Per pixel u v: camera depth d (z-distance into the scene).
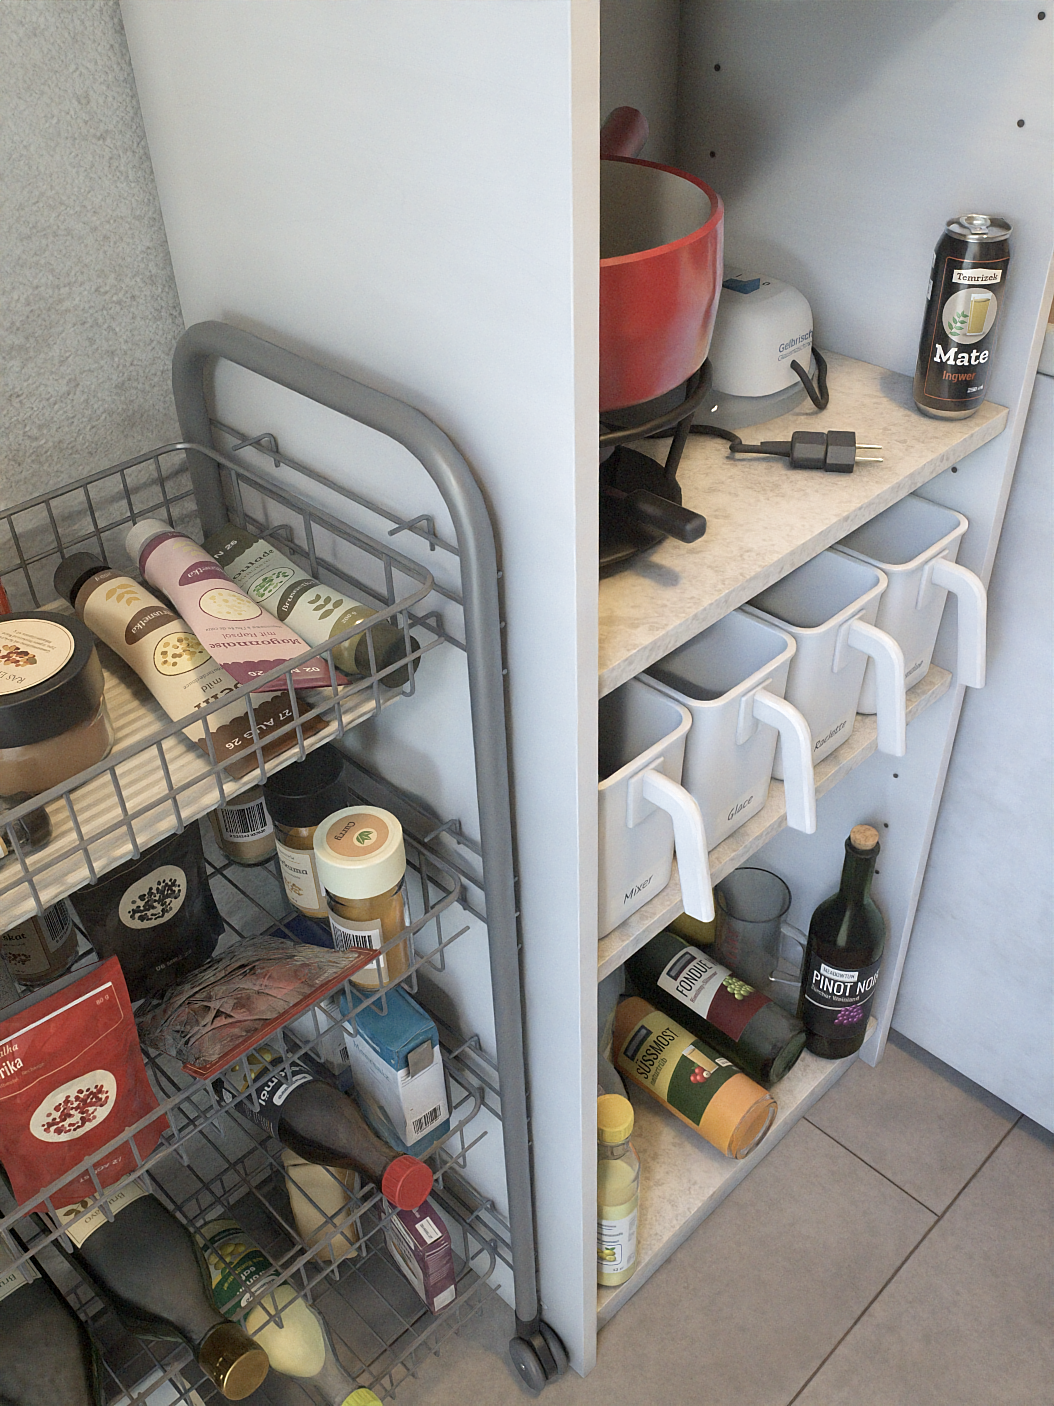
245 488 0.863
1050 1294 1.242
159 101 0.724
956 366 0.915
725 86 1.008
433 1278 1.098
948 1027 1.385
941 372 0.921
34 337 0.766
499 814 0.772
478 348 0.624
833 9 0.916
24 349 0.764
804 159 0.987
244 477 0.840
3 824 0.543
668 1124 1.309
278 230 0.699
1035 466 1.009
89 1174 0.718
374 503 0.756
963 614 0.998
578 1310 1.121
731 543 0.821
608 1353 1.210
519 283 0.583
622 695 0.879
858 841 1.198
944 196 0.921
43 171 0.728
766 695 0.870
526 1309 1.139
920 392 0.942
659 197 0.787
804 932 1.425
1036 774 1.146
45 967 0.835
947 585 0.996
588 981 0.854
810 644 0.916
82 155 0.740
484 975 0.945
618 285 0.659
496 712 0.725
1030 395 0.961
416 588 0.766
